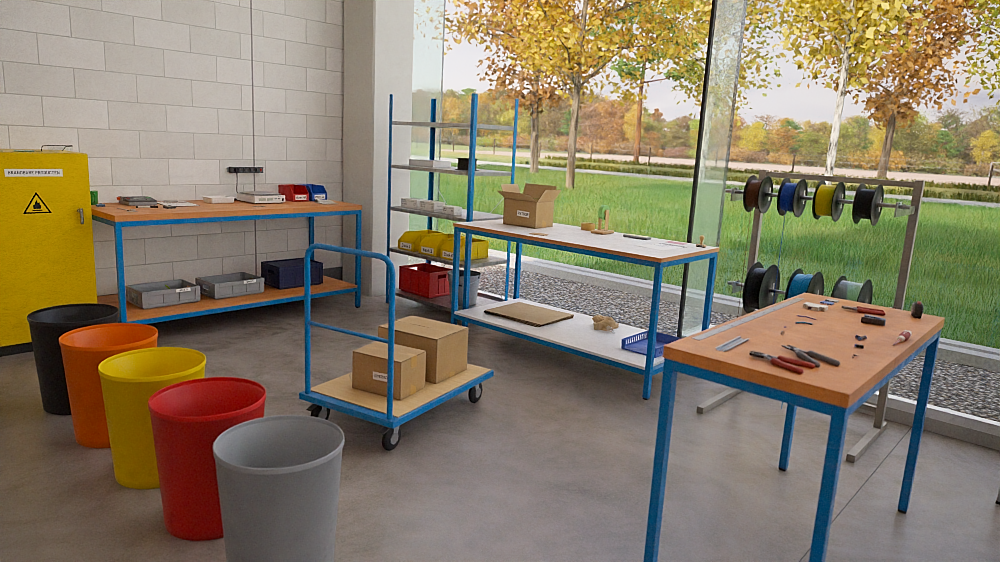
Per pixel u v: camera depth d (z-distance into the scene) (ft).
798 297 9.811
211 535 8.048
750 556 8.310
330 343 15.784
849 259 34.650
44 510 8.497
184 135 17.226
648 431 11.816
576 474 10.142
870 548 8.616
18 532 8.021
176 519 7.995
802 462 10.933
